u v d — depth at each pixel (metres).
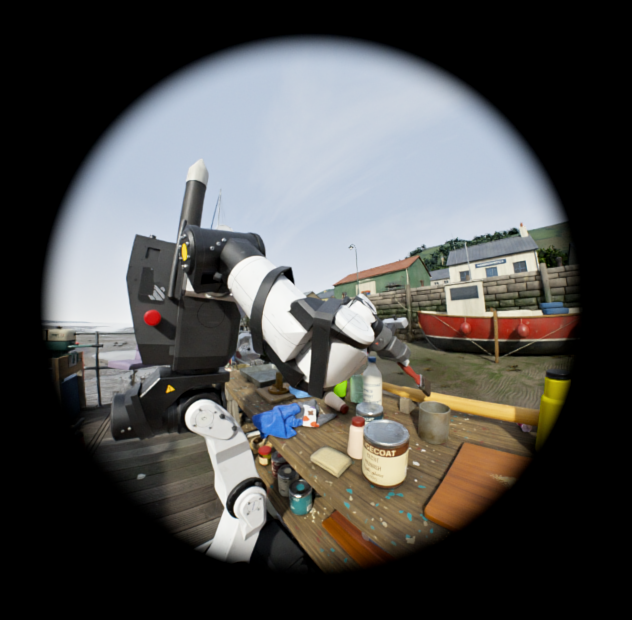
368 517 0.269
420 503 0.281
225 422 0.439
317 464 0.427
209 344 0.420
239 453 0.480
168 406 0.370
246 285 0.265
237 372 1.357
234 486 0.454
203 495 0.936
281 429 0.569
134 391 0.343
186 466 1.183
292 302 0.236
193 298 0.386
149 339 0.338
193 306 0.388
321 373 0.236
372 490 0.334
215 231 0.307
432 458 0.406
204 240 0.281
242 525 0.424
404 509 0.274
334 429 0.603
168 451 1.313
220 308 0.430
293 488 0.715
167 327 0.365
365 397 0.710
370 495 0.321
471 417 0.563
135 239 0.327
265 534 0.607
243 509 0.417
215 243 0.296
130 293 0.319
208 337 0.417
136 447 1.273
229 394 1.061
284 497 0.763
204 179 3.178
